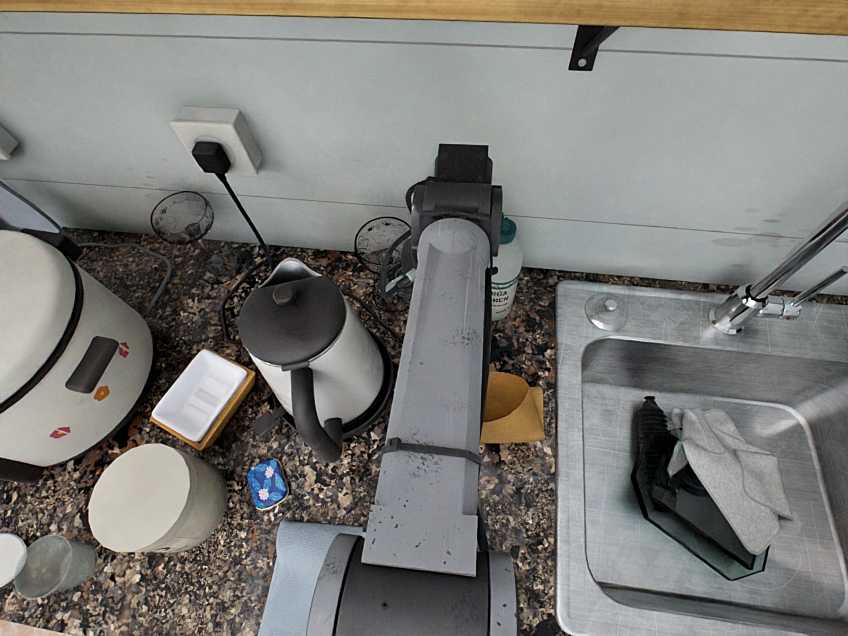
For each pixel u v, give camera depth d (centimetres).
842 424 71.2
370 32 44.9
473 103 50.3
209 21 46.1
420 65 47.2
